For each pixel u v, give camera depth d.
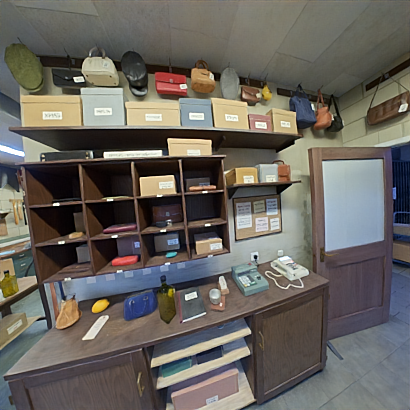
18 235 2.331
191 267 0.969
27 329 1.296
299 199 1.201
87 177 0.603
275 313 0.684
